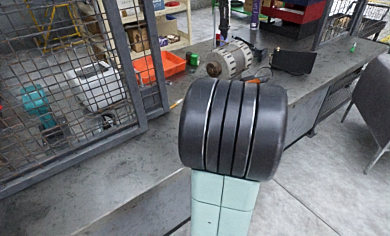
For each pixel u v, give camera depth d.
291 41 1.445
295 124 1.726
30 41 4.095
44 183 0.674
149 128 0.847
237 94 0.196
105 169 0.705
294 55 1.078
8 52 3.988
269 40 1.473
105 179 0.675
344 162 1.842
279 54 1.101
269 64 1.144
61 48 4.078
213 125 0.189
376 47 1.319
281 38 1.492
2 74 3.361
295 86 1.030
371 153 1.902
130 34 2.385
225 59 0.959
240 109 0.190
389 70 1.563
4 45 3.907
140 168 0.702
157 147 0.769
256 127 0.182
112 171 0.698
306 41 1.434
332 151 1.937
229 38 1.532
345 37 1.458
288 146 1.966
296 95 0.974
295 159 1.887
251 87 0.203
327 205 1.563
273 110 0.183
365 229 1.429
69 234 0.553
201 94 0.199
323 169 1.797
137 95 0.727
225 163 0.199
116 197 0.627
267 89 0.199
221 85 0.206
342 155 1.899
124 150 0.764
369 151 1.920
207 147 0.194
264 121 0.181
